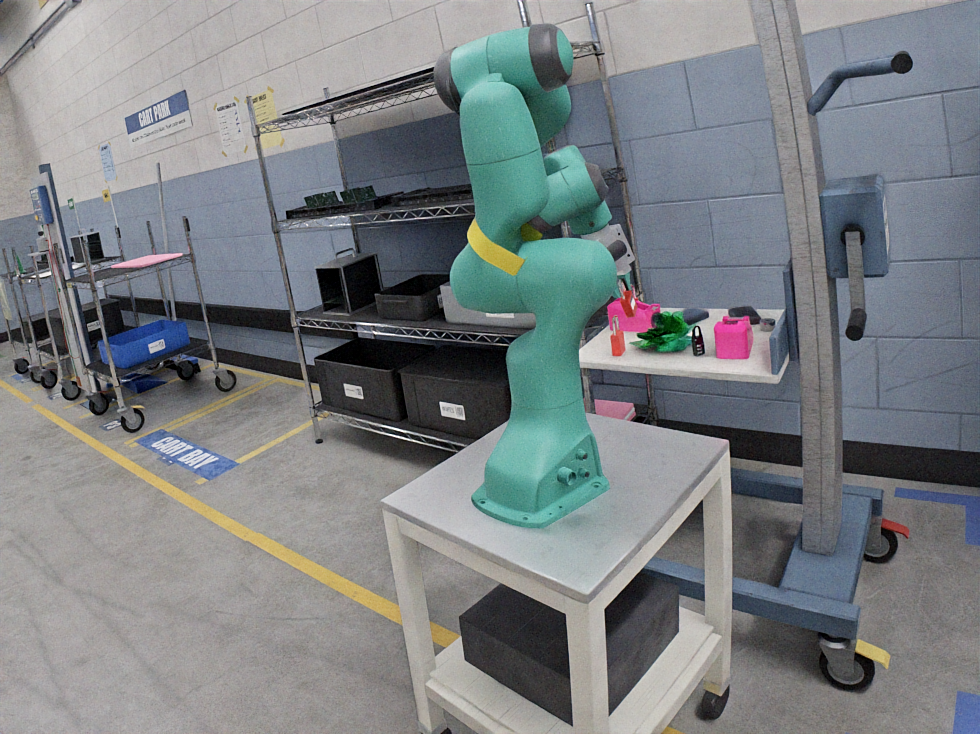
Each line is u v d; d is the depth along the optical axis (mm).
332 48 2713
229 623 1537
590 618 669
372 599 1517
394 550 990
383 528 1831
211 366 3955
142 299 4675
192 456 2654
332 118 2724
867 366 1358
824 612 870
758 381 975
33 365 4315
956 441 1192
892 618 939
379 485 2093
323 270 2453
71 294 3523
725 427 1684
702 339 1115
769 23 961
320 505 2047
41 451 3030
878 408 1343
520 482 855
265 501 2151
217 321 3865
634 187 1811
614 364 1196
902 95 1214
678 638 903
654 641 868
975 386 1152
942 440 1219
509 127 845
